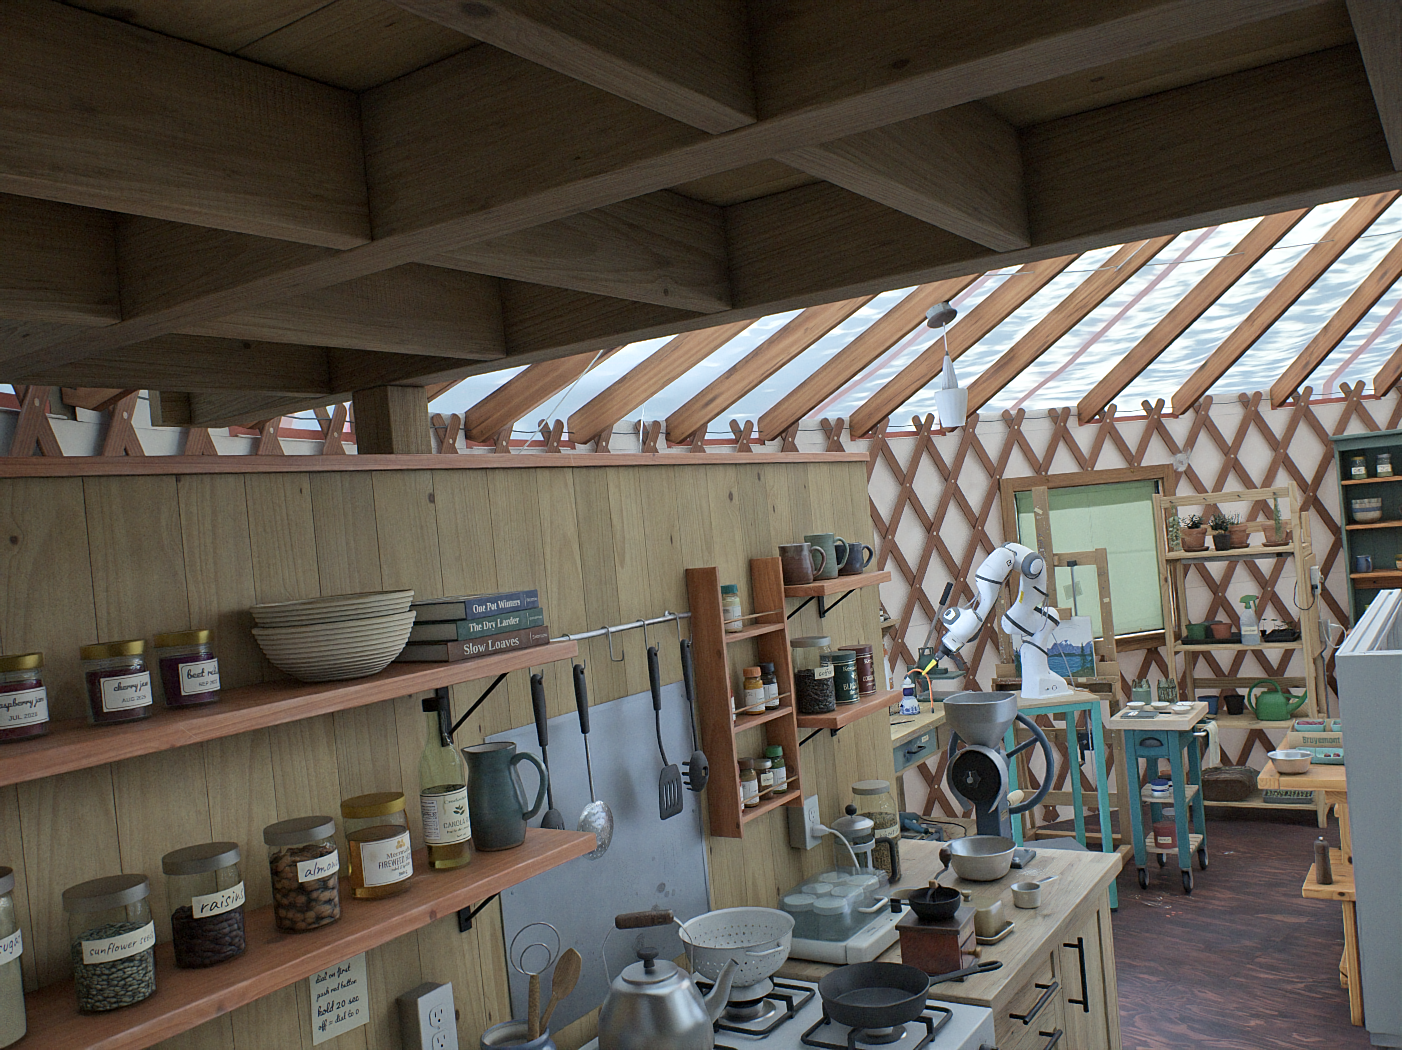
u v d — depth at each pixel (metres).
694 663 2.518
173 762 1.517
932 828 5.564
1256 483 6.864
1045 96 1.268
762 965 2.173
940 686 6.255
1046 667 5.198
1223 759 6.802
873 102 0.827
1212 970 4.357
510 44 0.677
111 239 1.295
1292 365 6.588
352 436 3.665
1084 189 1.334
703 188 1.498
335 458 1.757
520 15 0.642
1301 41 1.169
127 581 1.485
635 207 1.423
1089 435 6.691
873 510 6.042
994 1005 2.187
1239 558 6.247
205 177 0.936
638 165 0.920
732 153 0.912
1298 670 6.873
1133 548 6.696
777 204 1.548
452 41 0.988
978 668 6.379
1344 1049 3.655
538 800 1.796
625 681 2.316
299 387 1.986
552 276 1.290
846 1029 2.135
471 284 1.764
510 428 4.375
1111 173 1.317
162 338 1.782
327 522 1.751
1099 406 6.463
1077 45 0.754
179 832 1.516
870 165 1.009
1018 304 5.069
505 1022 1.893
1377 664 2.029
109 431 2.569
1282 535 6.158
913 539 6.212
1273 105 1.223
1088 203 1.332
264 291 1.218
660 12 0.756
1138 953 4.589
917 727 4.916
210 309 1.276
